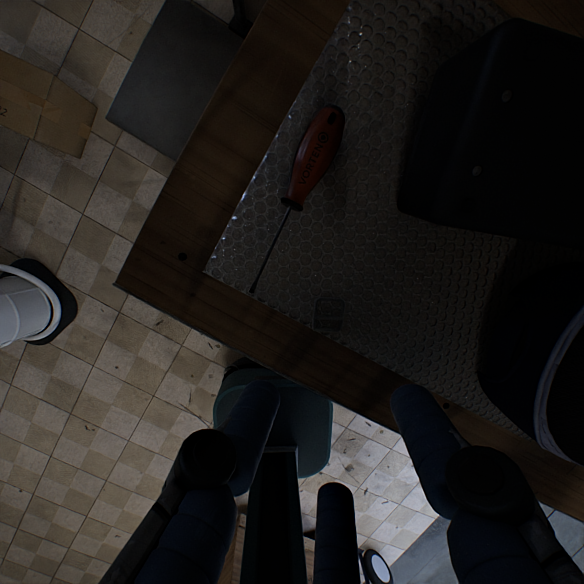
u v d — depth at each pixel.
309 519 1.282
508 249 0.205
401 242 0.198
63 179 0.881
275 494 0.698
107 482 1.159
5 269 0.818
